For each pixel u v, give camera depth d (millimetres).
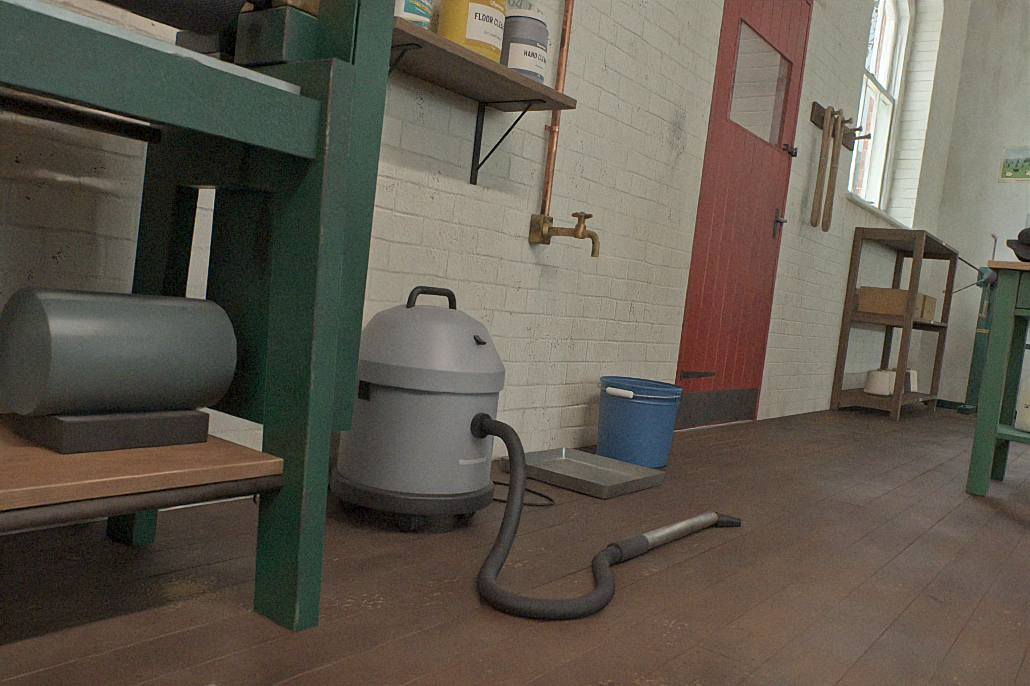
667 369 3353
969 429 5027
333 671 1072
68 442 1073
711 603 1488
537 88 2035
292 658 1094
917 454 3693
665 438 2684
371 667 1095
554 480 2254
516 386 2543
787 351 4480
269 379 1213
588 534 1832
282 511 1191
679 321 3382
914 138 6391
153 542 1463
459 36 1920
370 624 1229
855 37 4693
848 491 2663
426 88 2072
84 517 968
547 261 2586
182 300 1226
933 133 6542
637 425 2644
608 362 2969
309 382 1161
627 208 2932
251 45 1238
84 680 979
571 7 2439
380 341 1678
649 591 1513
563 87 2459
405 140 2038
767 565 1758
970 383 6323
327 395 1184
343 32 1198
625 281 2989
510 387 2519
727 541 1908
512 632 1260
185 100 995
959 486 2995
